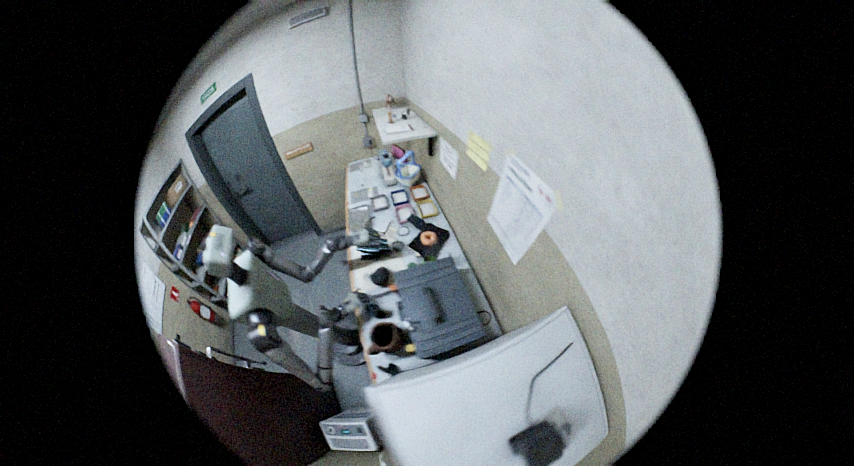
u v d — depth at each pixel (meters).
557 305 0.403
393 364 0.665
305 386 0.804
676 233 0.080
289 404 0.544
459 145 0.733
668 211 0.093
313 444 0.428
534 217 0.440
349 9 0.493
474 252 0.904
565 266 0.362
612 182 0.199
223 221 1.340
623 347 0.174
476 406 0.230
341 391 1.151
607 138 0.177
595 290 0.274
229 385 0.236
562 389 0.218
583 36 0.086
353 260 0.990
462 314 0.665
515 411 0.211
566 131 0.258
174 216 0.536
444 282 0.749
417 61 0.800
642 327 0.137
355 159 1.650
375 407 0.229
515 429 0.184
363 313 0.812
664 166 0.082
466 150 0.691
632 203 0.167
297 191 1.629
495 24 0.236
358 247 1.035
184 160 0.496
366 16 0.610
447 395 0.248
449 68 0.550
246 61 0.405
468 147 0.665
